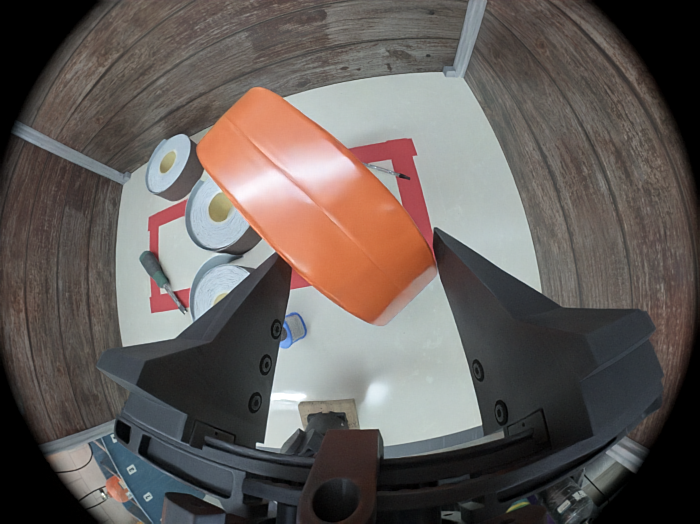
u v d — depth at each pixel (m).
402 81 0.345
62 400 0.154
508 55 0.189
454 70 0.317
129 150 0.346
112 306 0.366
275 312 0.089
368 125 0.341
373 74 0.346
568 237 0.205
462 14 0.198
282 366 0.316
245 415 0.064
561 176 0.194
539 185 0.242
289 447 0.174
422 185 0.319
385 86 0.348
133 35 0.123
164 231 0.375
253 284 0.078
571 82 0.117
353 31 0.247
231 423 0.056
